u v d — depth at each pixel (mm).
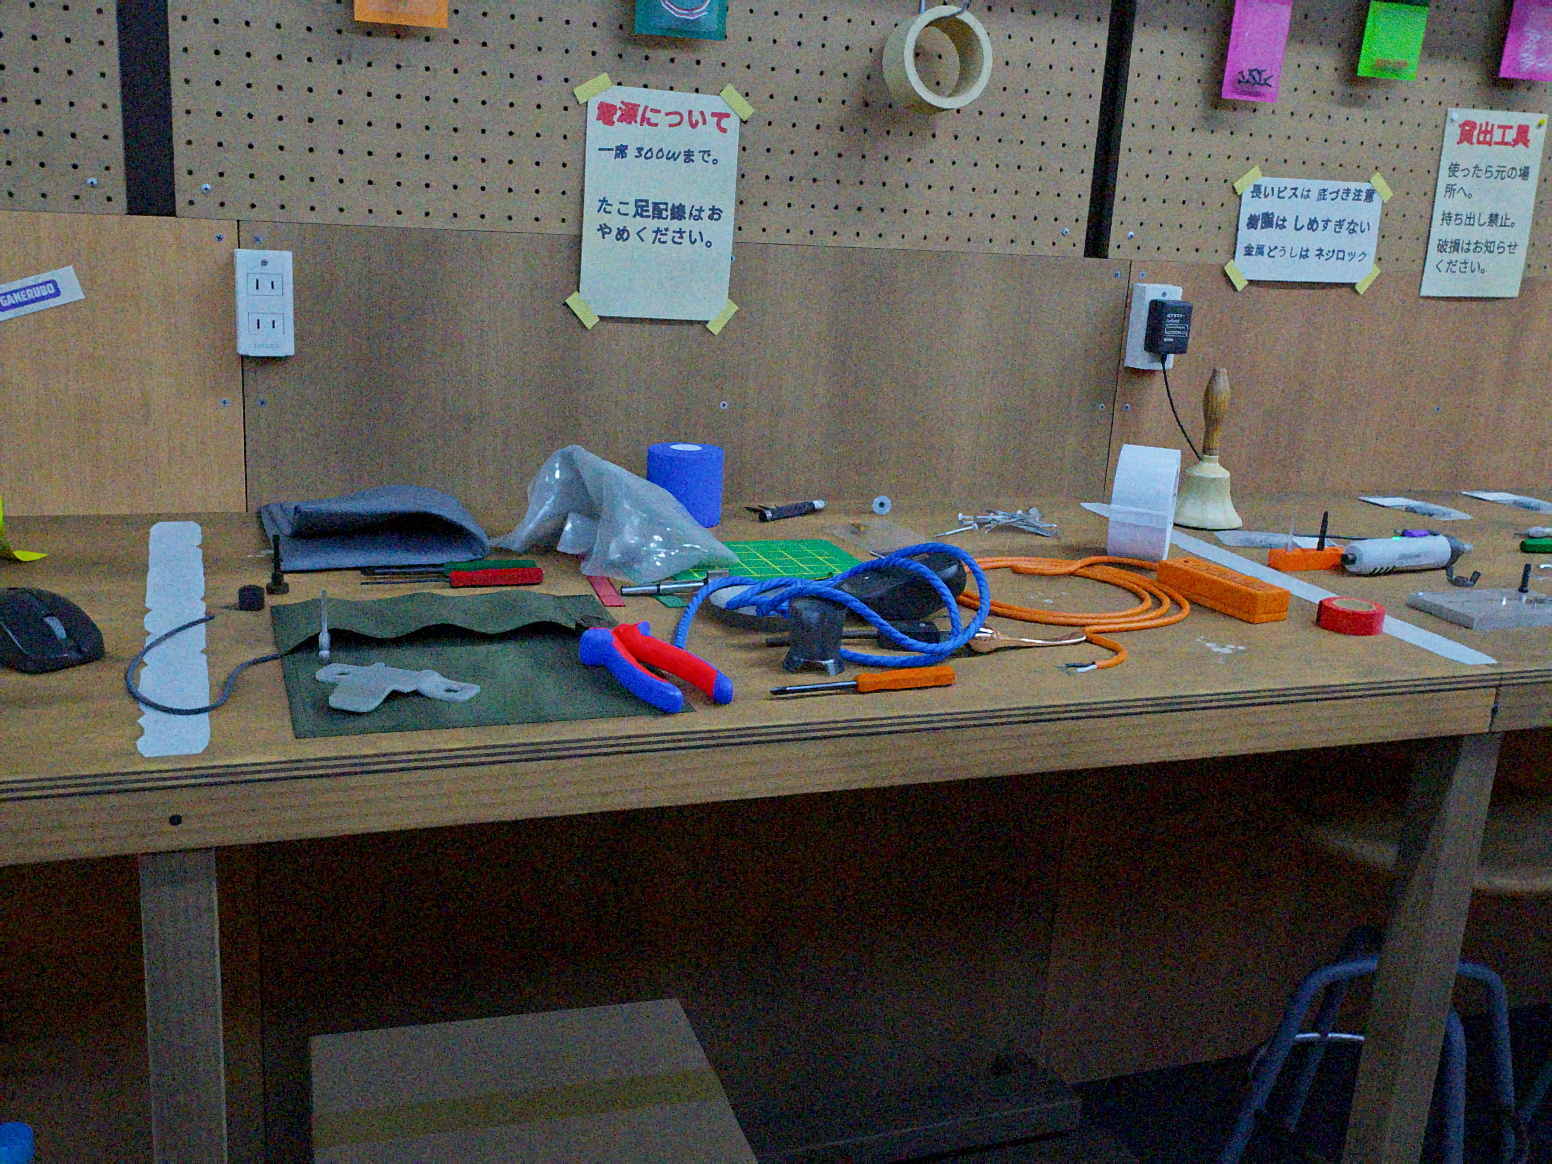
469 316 1433
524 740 900
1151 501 1363
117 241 1314
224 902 1501
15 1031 1463
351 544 1261
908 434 1624
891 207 1550
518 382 1466
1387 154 1739
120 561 1221
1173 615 1231
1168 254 1675
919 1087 1862
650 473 1447
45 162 1280
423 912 1576
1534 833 1504
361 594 1172
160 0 1311
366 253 1387
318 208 1363
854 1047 1812
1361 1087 1288
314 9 1319
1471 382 1869
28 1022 1465
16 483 1337
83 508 1361
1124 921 1905
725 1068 1757
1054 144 1593
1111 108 1648
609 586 1231
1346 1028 2092
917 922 1796
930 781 1005
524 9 1378
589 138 1426
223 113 1316
